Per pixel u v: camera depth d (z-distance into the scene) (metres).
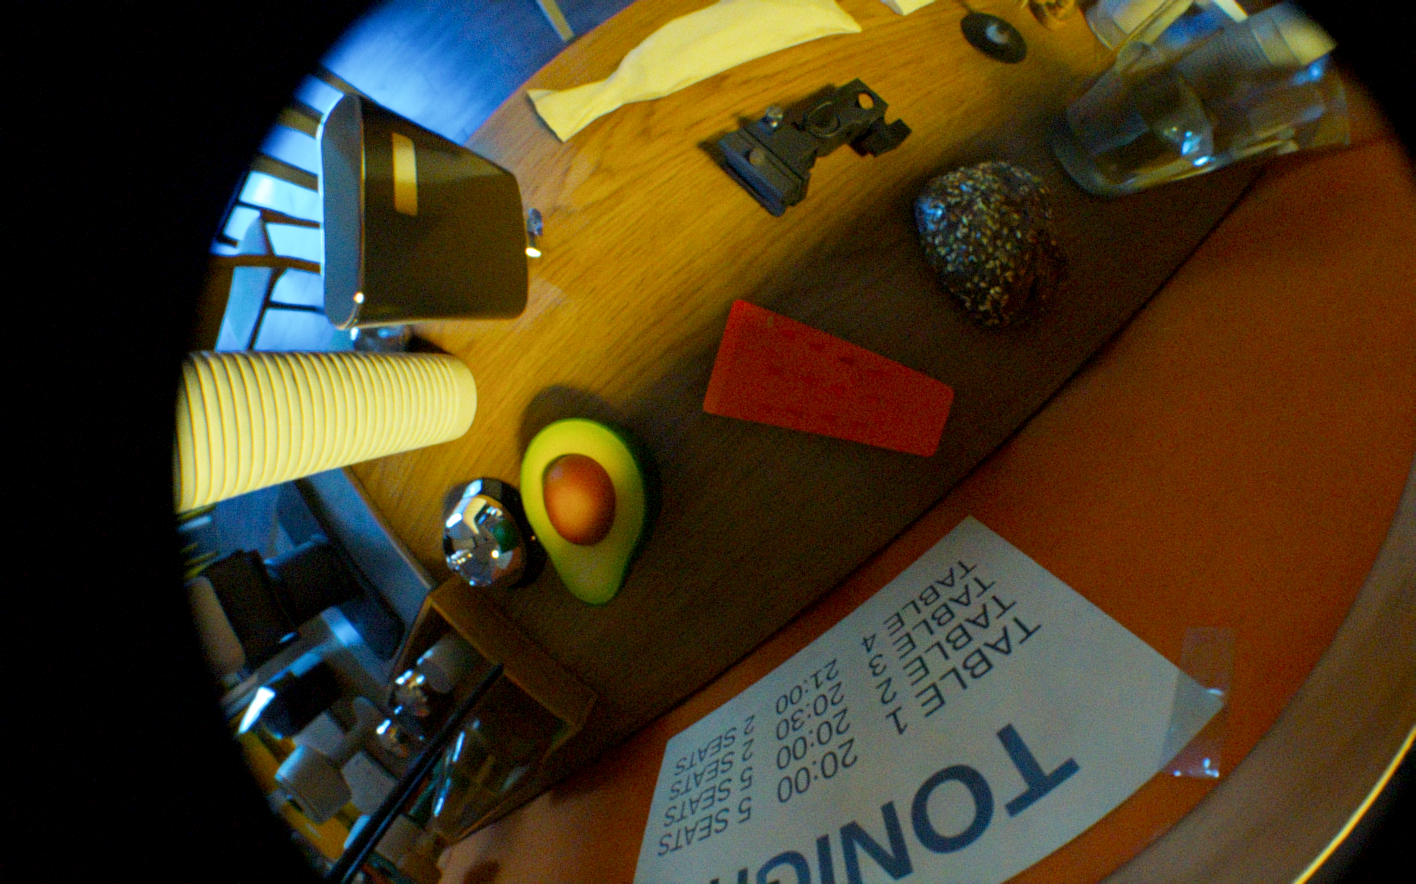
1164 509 0.128
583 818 0.209
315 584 0.158
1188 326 0.196
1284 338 0.122
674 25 0.149
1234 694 0.065
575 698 0.239
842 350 0.219
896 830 0.100
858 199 0.216
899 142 0.196
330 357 0.099
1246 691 0.062
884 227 0.221
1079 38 0.196
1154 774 0.066
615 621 0.252
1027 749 0.098
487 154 0.170
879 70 0.195
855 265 0.225
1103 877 0.054
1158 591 0.107
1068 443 0.212
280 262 0.383
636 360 0.220
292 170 0.316
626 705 0.268
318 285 0.736
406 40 0.540
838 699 0.176
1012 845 0.075
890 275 0.228
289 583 0.134
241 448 0.052
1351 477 0.067
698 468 0.238
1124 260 0.244
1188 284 0.229
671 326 0.218
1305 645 0.056
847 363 0.220
